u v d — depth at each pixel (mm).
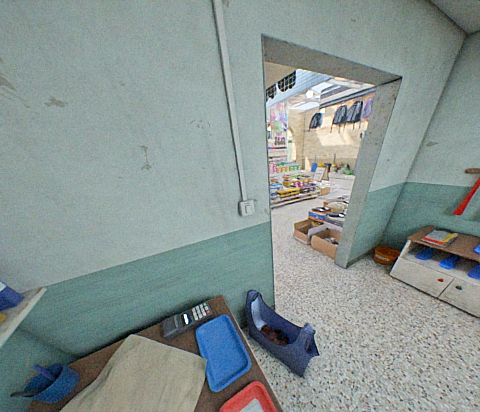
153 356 555
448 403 807
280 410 421
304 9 532
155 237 609
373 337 1106
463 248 1164
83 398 449
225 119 556
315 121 3947
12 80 331
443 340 1062
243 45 494
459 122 1172
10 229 418
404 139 1207
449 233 1350
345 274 1671
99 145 433
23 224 426
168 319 639
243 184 684
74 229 482
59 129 388
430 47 915
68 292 545
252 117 597
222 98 525
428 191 1439
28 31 318
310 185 4056
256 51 517
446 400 816
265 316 1194
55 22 327
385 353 1017
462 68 1086
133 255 598
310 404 834
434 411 786
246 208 715
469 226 1309
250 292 993
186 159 549
